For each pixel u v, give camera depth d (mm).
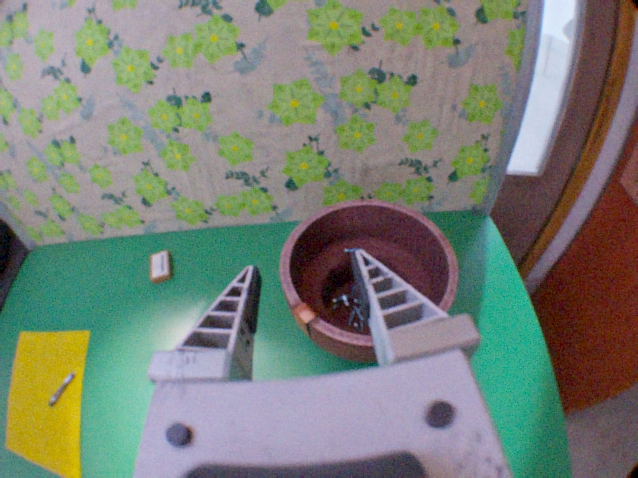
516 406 420
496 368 489
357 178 727
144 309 666
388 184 742
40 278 763
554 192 878
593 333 833
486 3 367
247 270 127
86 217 791
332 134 632
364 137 638
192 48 460
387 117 597
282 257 486
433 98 555
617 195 706
